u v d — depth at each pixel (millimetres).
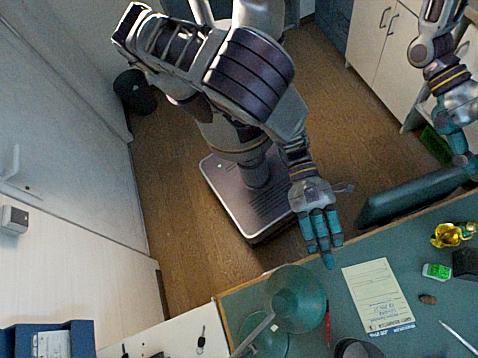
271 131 478
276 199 1580
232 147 1113
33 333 770
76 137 1624
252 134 1057
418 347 801
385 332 830
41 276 927
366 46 1851
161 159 2240
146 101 2355
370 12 1686
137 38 597
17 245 887
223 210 1931
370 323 847
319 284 585
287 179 1619
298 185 783
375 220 1014
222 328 931
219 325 934
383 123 1963
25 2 1568
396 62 1639
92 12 1943
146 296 1536
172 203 2042
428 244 909
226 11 2893
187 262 1824
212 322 942
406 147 1852
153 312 1542
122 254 1468
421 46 681
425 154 1804
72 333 856
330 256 806
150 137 2367
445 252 889
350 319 864
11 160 1087
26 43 1521
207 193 2017
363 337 838
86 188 1506
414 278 876
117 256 1414
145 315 1450
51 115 1473
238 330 915
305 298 549
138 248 1797
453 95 663
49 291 934
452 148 734
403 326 827
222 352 898
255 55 355
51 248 1017
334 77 2231
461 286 842
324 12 2315
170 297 1750
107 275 1272
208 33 444
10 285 812
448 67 669
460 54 1257
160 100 2535
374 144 1909
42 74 1552
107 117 2116
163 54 534
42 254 967
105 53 2193
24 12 1513
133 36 613
